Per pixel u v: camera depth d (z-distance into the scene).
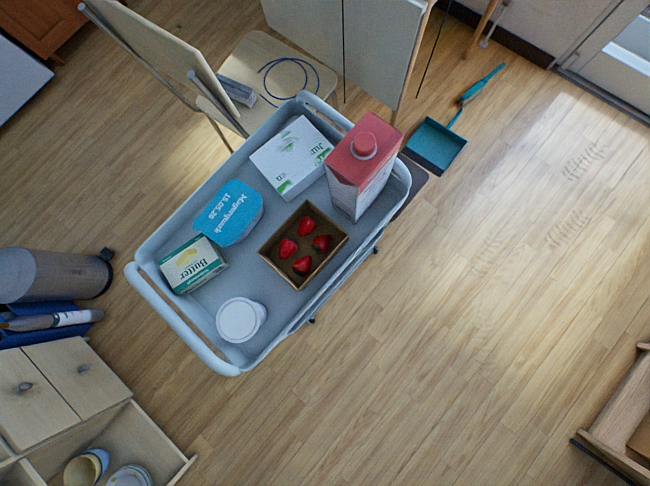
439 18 1.381
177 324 0.390
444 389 1.086
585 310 1.103
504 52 1.325
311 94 0.439
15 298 0.930
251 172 0.508
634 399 0.979
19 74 1.320
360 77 0.853
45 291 0.996
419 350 1.117
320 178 0.498
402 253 1.190
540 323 1.105
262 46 0.885
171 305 1.216
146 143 1.366
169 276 0.447
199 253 0.450
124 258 1.268
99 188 1.339
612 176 1.189
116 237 1.289
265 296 0.467
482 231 1.184
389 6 0.595
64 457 0.956
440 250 1.181
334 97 0.908
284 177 0.457
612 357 1.068
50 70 1.433
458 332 1.120
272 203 0.495
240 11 1.468
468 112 1.283
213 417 1.124
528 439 1.038
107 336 1.210
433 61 1.341
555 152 1.223
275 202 0.495
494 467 1.029
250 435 1.103
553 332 1.097
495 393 1.072
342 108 1.329
